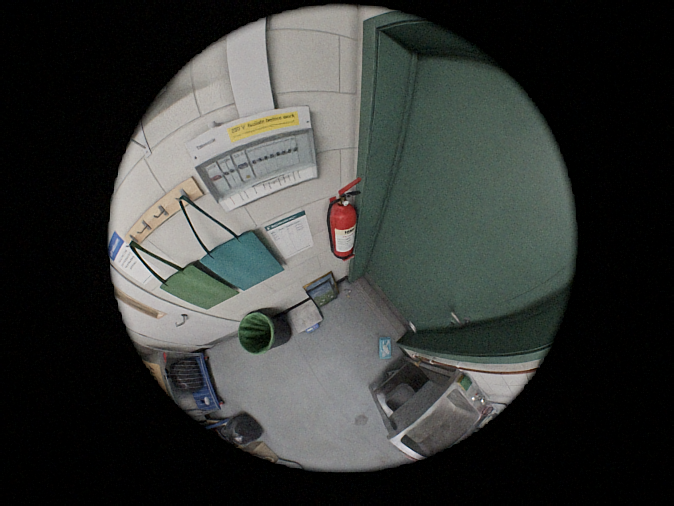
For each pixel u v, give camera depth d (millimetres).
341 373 981
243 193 326
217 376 698
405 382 758
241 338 763
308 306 1421
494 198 263
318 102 293
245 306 827
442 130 307
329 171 522
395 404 614
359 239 903
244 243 439
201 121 149
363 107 325
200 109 125
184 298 353
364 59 188
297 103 268
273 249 640
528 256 188
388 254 1000
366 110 325
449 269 546
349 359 1084
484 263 365
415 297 898
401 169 560
